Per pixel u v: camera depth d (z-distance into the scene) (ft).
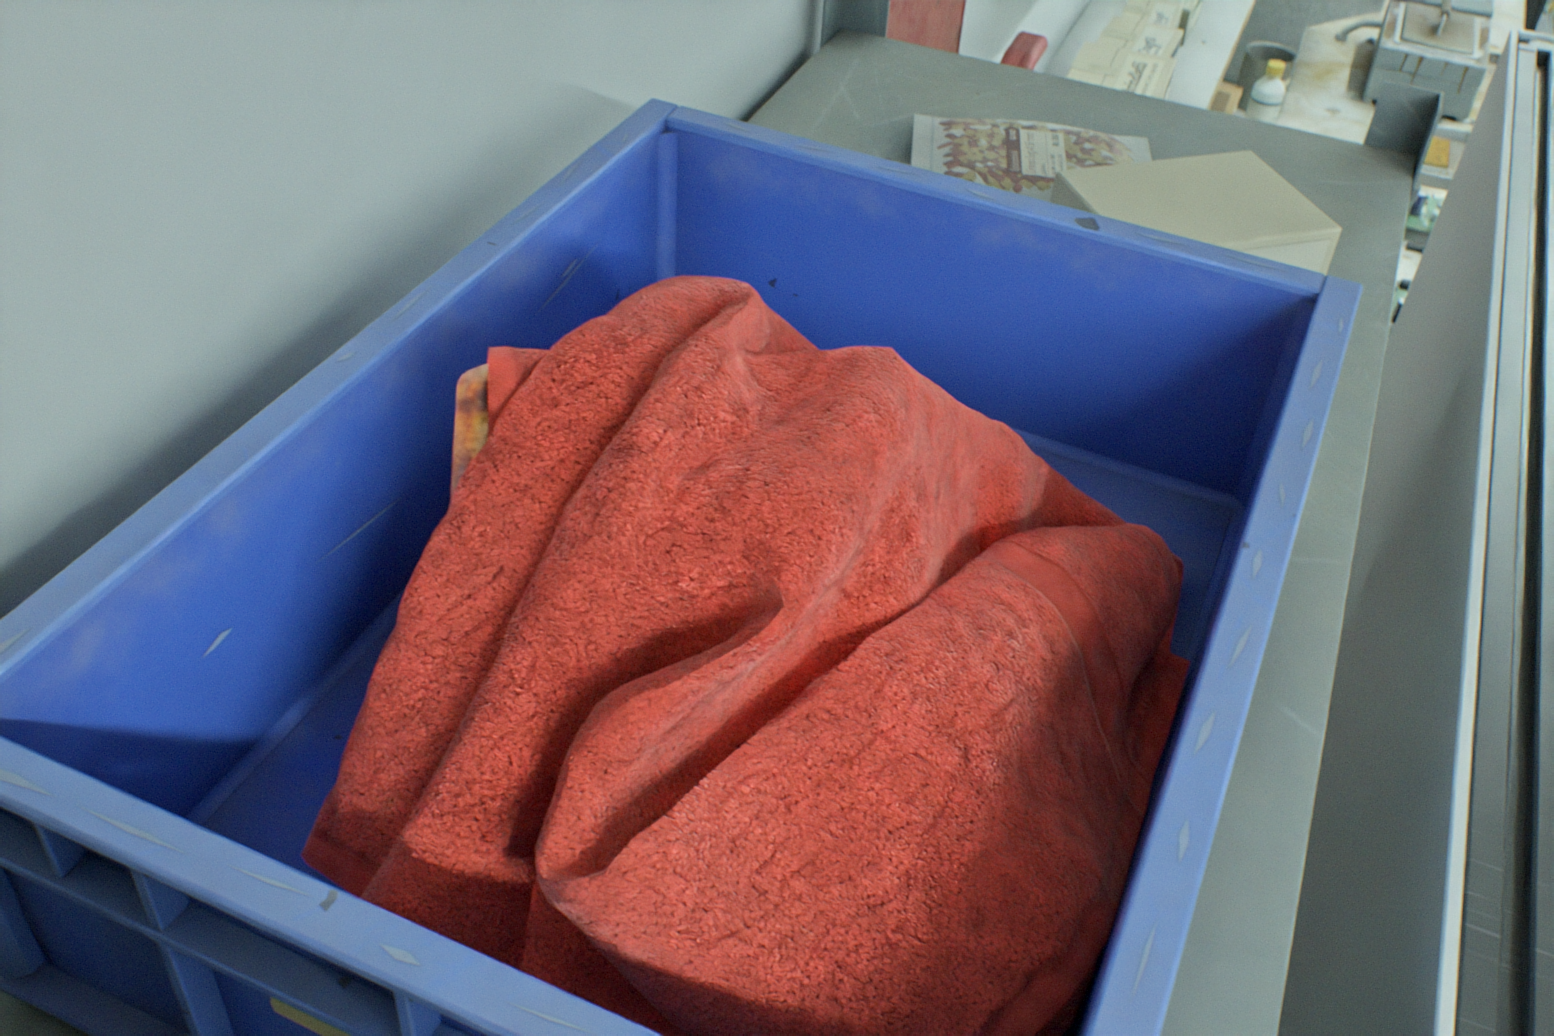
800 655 1.404
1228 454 1.979
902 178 1.942
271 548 1.496
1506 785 1.958
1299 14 9.879
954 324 2.037
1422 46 9.894
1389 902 2.114
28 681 1.235
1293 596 1.961
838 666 1.358
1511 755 2.037
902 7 3.758
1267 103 9.406
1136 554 1.661
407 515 1.725
